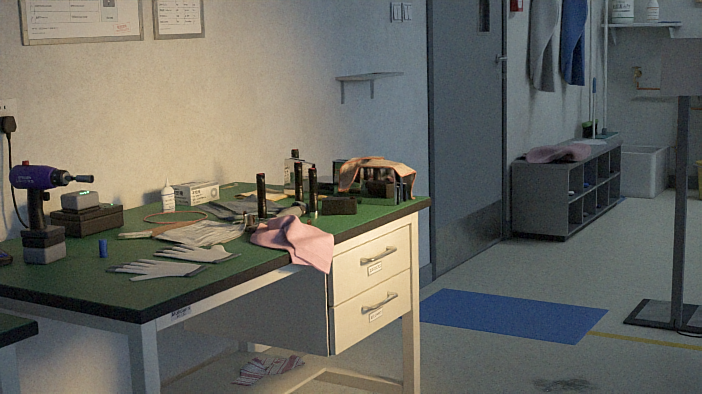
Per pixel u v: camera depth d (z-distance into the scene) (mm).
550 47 5414
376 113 3868
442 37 4375
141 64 2644
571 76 6012
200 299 1767
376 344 3595
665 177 6639
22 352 2340
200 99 2881
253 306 2400
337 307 2285
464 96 4646
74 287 1788
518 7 5102
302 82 3370
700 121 6550
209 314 2486
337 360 3434
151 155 2707
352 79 3525
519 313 3915
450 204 4588
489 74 4912
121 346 2652
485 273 4572
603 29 6768
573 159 5117
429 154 4325
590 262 4717
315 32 3422
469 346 3541
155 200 2735
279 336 2371
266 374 2800
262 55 3146
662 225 5512
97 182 2528
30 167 1962
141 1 2611
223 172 3007
